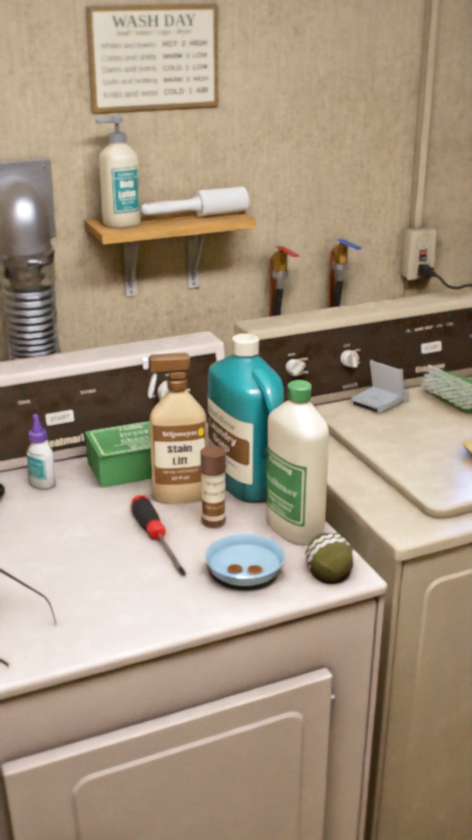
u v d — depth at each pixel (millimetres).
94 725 1262
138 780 1299
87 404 1738
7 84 1689
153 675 1269
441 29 1995
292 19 1854
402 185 2111
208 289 2019
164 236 1790
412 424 1822
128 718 1282
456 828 1838
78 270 1885
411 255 2149
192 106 1837
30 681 1187
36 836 1269
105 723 1269
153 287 1966
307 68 1909
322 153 1999
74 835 1297
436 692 1638
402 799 1729
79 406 1732
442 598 1545
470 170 2169
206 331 2058
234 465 1579
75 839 1301
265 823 1448
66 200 1818
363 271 2161
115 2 1707
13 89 1697
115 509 1570
